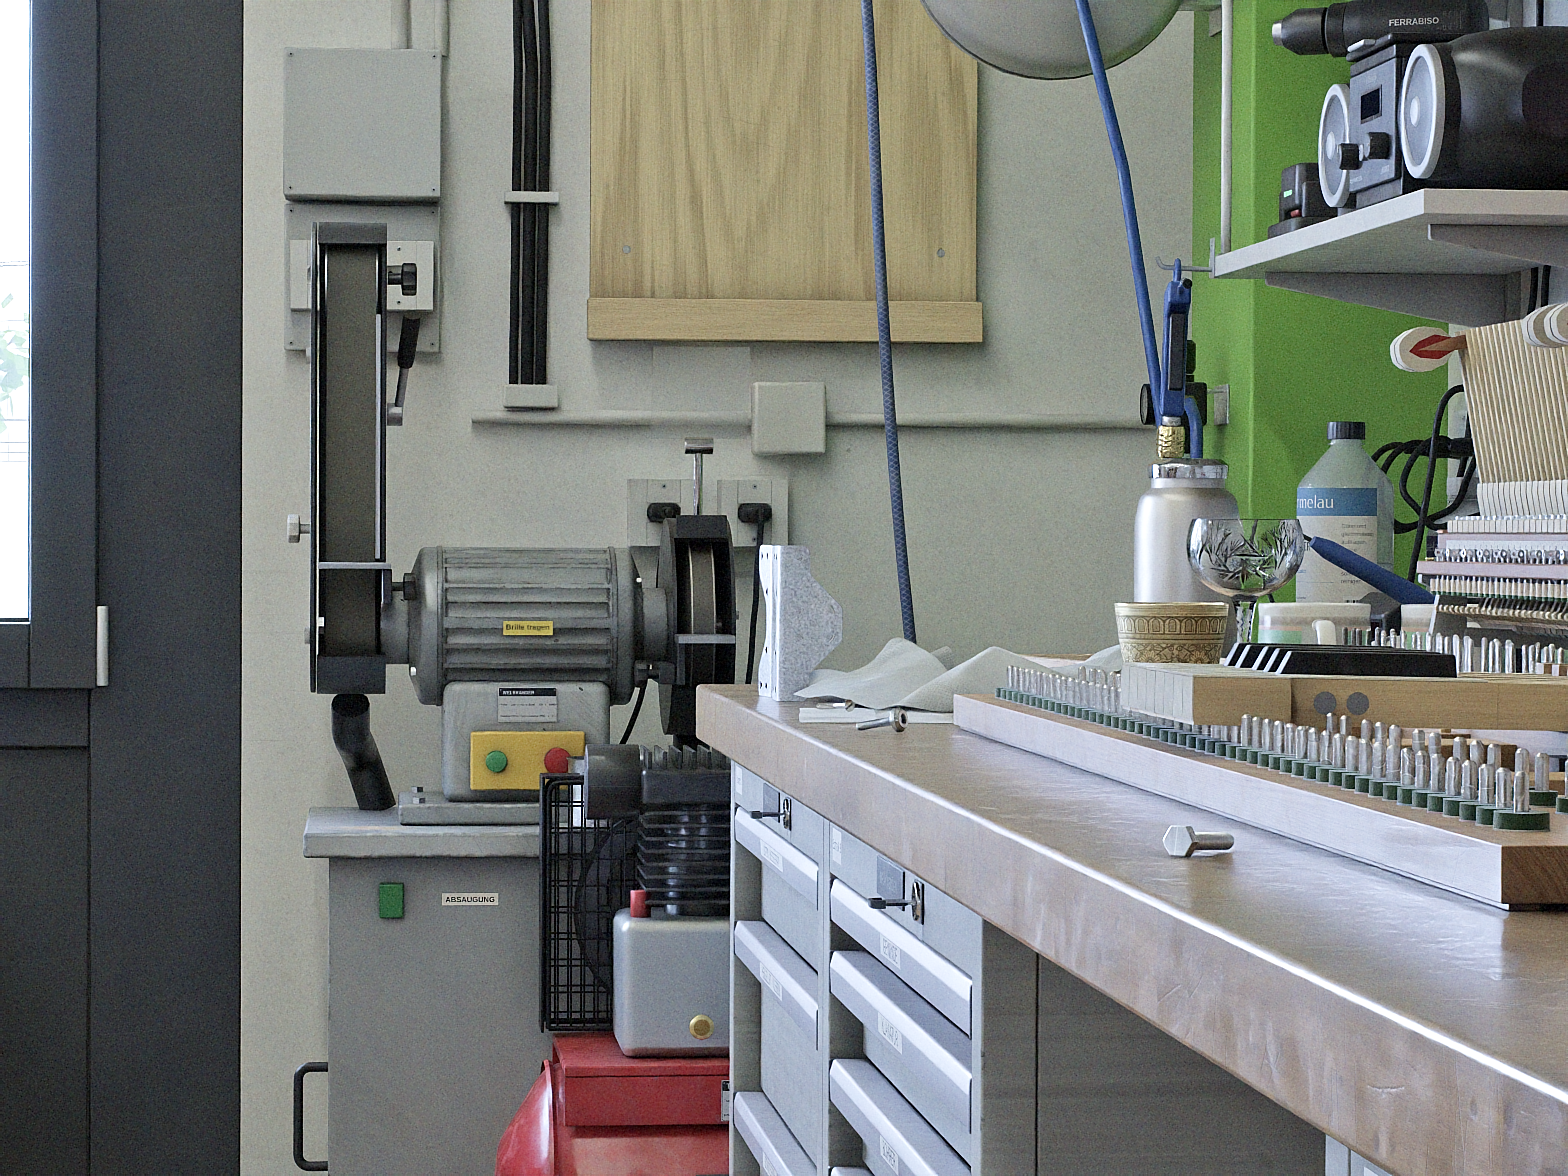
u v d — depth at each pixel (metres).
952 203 4.344
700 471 4.046
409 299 4.228
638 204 4.307
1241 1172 2.053
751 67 4.319
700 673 3.992
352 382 3.994
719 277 4.318
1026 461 4.377
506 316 4.314
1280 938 1.326
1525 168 2.991
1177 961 1.430
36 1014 4.294
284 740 4.294
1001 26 3.896
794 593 3.190
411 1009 3.884
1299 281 3.608
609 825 3.892
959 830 1.960
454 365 4.308
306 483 4.293
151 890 4.281
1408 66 3.066
